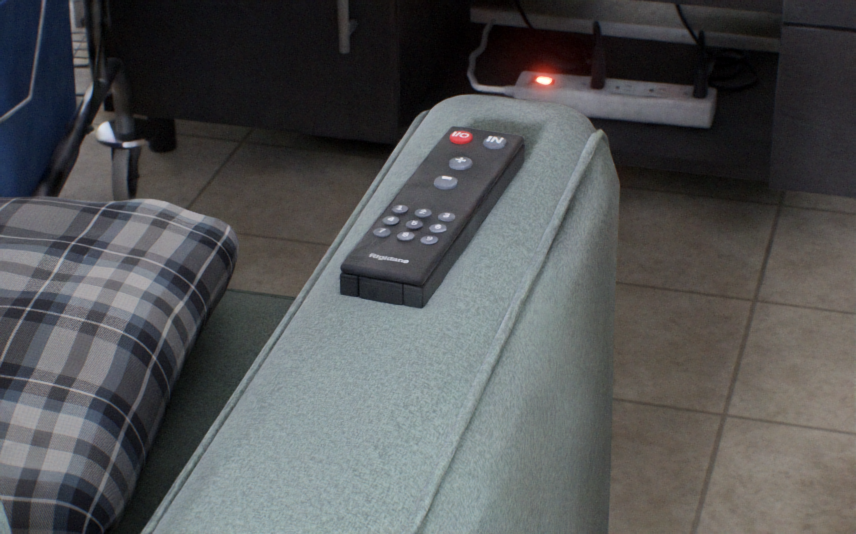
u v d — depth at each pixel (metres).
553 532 1.072
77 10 2.797
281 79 2.306
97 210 1.227
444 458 0.876
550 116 1.158
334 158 2.439
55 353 1.080
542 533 1.038
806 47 2.103
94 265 1.160
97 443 1.032
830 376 1.992
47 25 2.010
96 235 1.195
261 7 2.266
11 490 1.005
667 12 2.559
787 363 2.015
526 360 0.981
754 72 2.421
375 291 0.968
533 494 1.004
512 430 0.946
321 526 0.813
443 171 1.054
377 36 2.242
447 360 0.930
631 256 2.213
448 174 1.051
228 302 1.312
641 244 2.237
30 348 1.079
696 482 1.838
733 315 2.099
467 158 1.063
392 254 0.976
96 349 1.090
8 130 1.898
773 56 2.477
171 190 2.370
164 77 2.350
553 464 1.045
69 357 1.081
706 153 2.242
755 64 2.456
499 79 2.427
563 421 1.060
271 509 0.824
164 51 2.333
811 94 2.128
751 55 2.481
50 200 1.235
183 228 1.227
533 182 1.087
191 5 2.291
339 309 0.966
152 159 2.444
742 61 2.435
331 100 2.301
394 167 1.118
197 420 1.180
